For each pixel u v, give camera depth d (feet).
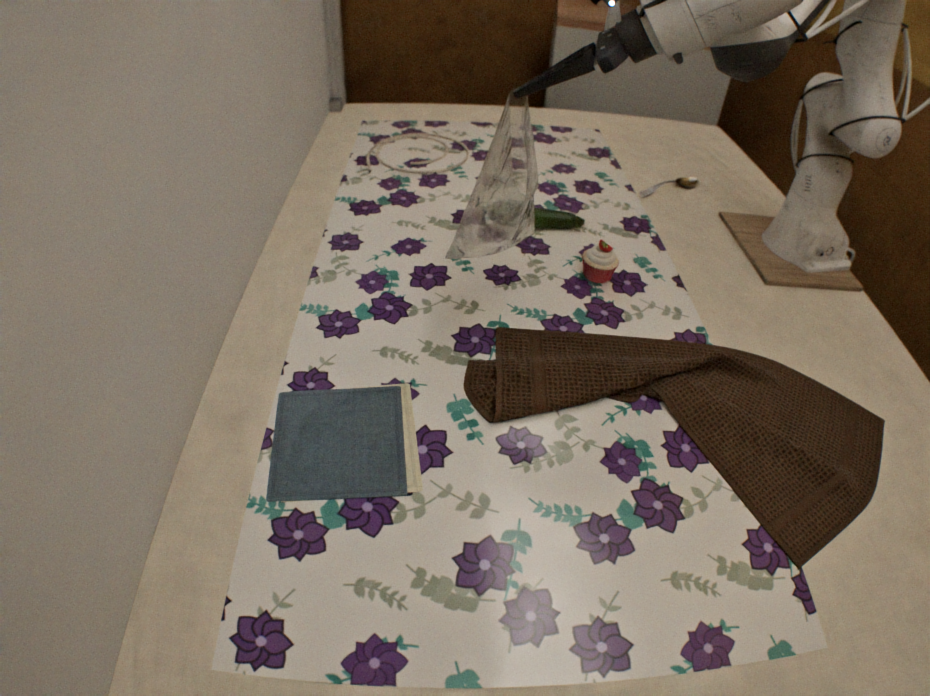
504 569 1.915
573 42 6.453
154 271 1.979
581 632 1.736
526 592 1.849
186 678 1.560
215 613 1.741
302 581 1.855
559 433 2.373
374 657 1.667
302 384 2.545
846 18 2.341
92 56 1.411
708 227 3.708
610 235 3.547
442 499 2.128
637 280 3.196
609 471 2.229
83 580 1.447
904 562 1.832
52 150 1.296
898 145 4.277
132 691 1.499
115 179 1.648
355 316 2.899
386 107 5.184
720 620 1.738
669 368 2.533
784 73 6.041
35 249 1.269
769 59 1.769
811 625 1.686
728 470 2.211
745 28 1.568
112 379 1.695
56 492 1.359
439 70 9.434
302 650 1.669
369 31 8.854
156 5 1.736
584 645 1.701
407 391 2.523
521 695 1.582
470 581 1.880
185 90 2.093
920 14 3.655
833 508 2.047
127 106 1.663
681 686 1.577
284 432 2.327
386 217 3.626
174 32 1.915
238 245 2.912
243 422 2.374
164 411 2.085
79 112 1.396
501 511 2.093
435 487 2.168
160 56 1.838
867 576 1.808
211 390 2.502
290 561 1.909
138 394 1.875
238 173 2.833
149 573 1.825
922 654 1.534
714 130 5.207
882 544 1.906
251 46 2.818
